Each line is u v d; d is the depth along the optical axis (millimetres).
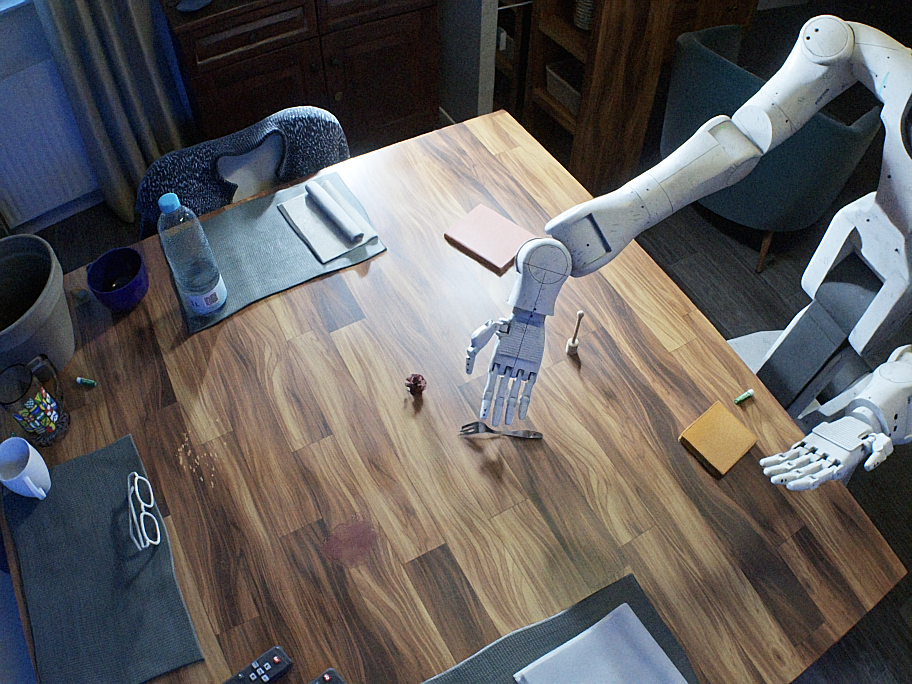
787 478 714
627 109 2234
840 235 1069
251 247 1349
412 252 1339
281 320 1243
